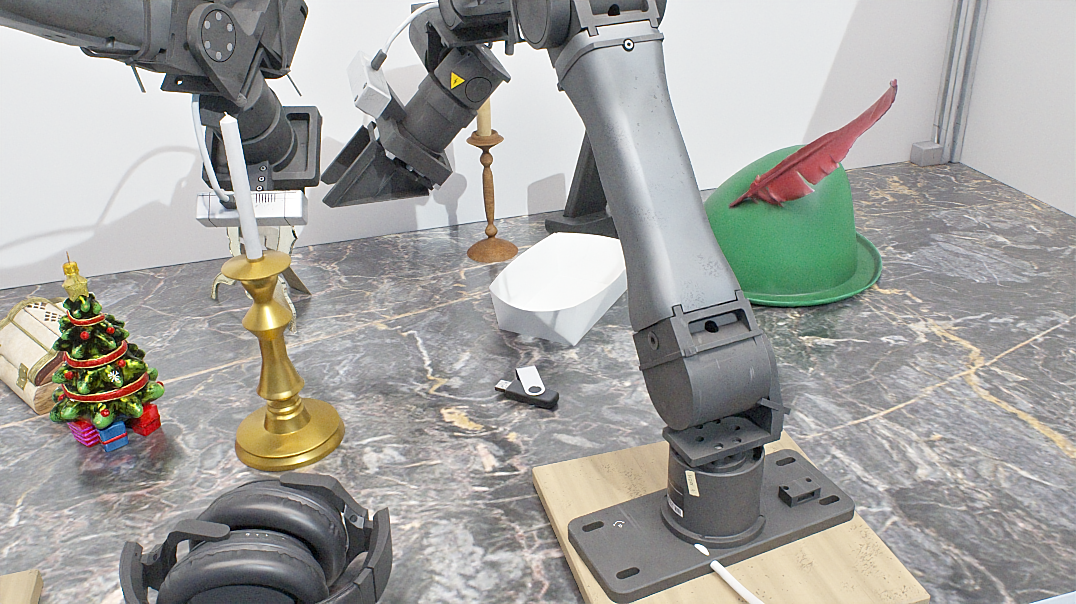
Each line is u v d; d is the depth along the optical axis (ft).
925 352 2.797
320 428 2.486
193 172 3.424
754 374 1.896
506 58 3.549
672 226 1.929
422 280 3.358
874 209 3.773
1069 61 3.534
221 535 1.811
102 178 3.348
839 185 3.085
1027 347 2.800
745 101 3.899
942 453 2.368
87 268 3.473
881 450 2.388
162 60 2.155
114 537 2.207
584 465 2.302
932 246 3.446
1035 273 3.223
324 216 3.630
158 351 2.979
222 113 2.417
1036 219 3.625
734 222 3.160
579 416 2.572
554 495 2.206
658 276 1.898
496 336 2.981
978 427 2.458
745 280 3.144
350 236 3.694
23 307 2.890
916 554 2.058
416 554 2.118
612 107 1.954
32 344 2.754
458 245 3.617
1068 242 3.432
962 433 2.438
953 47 4.010
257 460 2.414
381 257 3.546
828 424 2.495
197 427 2.596
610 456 2.330
